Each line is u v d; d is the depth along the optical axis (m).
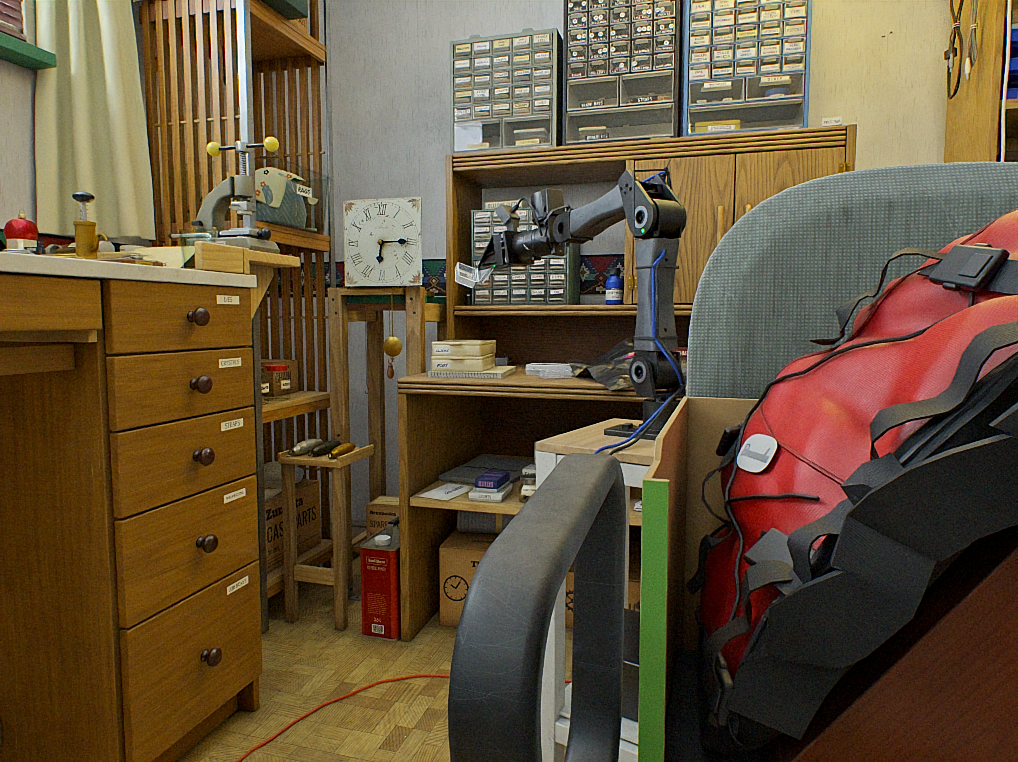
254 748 1.274
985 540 0.374
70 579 1.069
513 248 1.455
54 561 1.076
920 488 0.307
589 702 0.578
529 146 1.867
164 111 1.699
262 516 1.725
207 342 1.213
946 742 0.359
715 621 0.483
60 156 1.601
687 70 1.732
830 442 0.399
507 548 0.361
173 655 1.152
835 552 0.326
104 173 1.645
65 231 1.632
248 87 1.634
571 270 1.903
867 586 0.323
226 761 1.243
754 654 0.362
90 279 0.985
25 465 1.078
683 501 0.589
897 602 0.321
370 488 2.154
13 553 1.101
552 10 2.090
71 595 1.072
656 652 0.356
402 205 1.764
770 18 1.667
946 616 0.355
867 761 0.373
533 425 2.184
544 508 0.418
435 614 1.858
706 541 0.497
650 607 0.355
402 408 1.650
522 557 0.352
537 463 1.118
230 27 1.626
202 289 1.198
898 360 0.403
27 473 1.078
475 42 1.890
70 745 1.098
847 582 0.321
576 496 0.438
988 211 0.568
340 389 1.904
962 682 0.355
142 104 1.672
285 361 1.983
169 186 1.716
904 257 0.589
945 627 0.355
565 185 2.121
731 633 0.378
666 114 1.850
